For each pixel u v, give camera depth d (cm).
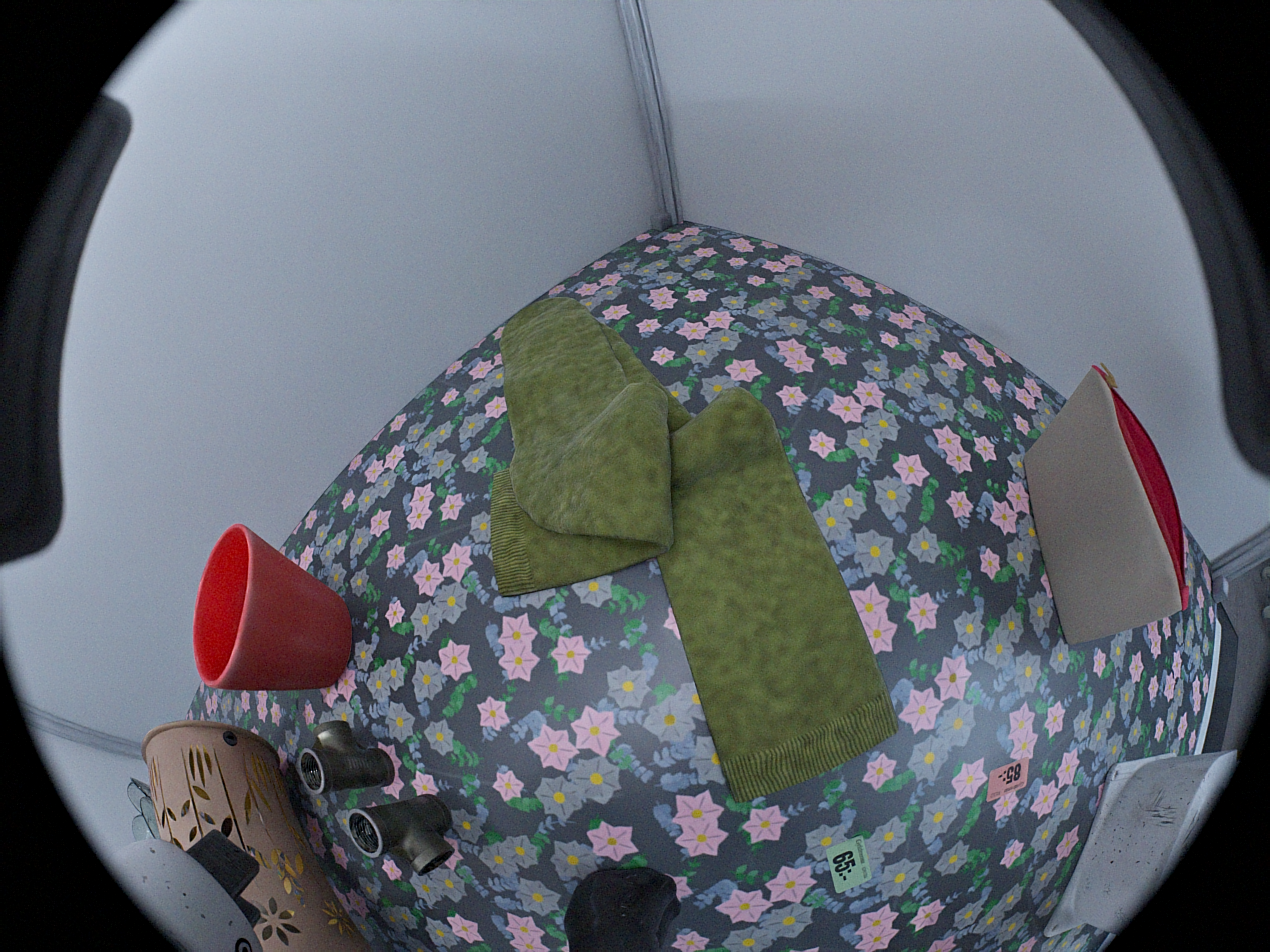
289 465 23.3
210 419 15.5
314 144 11.7
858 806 10.9
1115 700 7.0
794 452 21.0
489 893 10.4
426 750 15.4
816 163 23.0
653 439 18.0
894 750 11.9
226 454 17.8
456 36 12.1
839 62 13.6
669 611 17.9
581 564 19.3
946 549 16.1
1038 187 10.1
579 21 16.1
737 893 9.6
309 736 15.8
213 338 13.4
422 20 9.4
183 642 16.3
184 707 15.8
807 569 16.9
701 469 19.1
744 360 25.3
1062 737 8.1
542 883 10.9
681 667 16.3
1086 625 9.3
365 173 16.0
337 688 17.7
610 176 31.0
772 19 12.9
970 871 6.2
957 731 11.2
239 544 15.1
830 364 23.9
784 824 11.3
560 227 31.4
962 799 9.1
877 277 27.8
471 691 17.1
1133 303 8.1
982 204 15.0
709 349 26.4
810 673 14.5
